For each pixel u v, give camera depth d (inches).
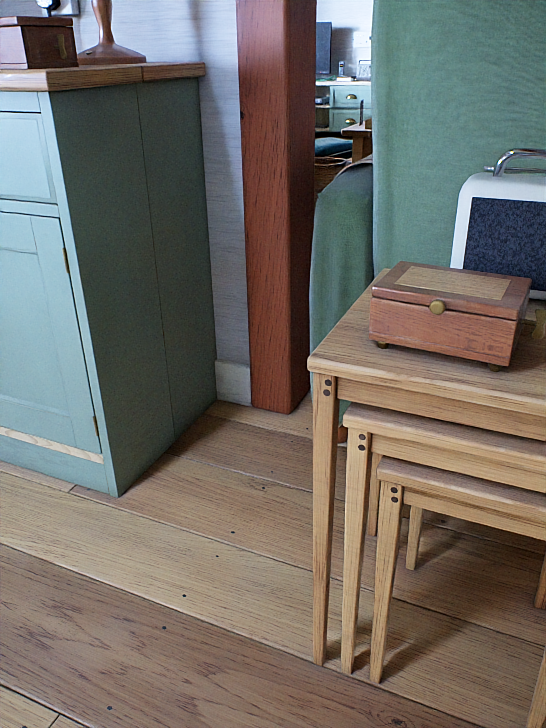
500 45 32.87
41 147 37.25
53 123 36.14
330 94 224.82
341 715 33.02
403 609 39.13
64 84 35.32
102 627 38.31
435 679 34.79
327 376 26.45
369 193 44.37
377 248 44.43
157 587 41.08
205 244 55.03
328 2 226.96
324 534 30.71
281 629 37.95
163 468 52.68
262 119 47.84
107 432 46.35
